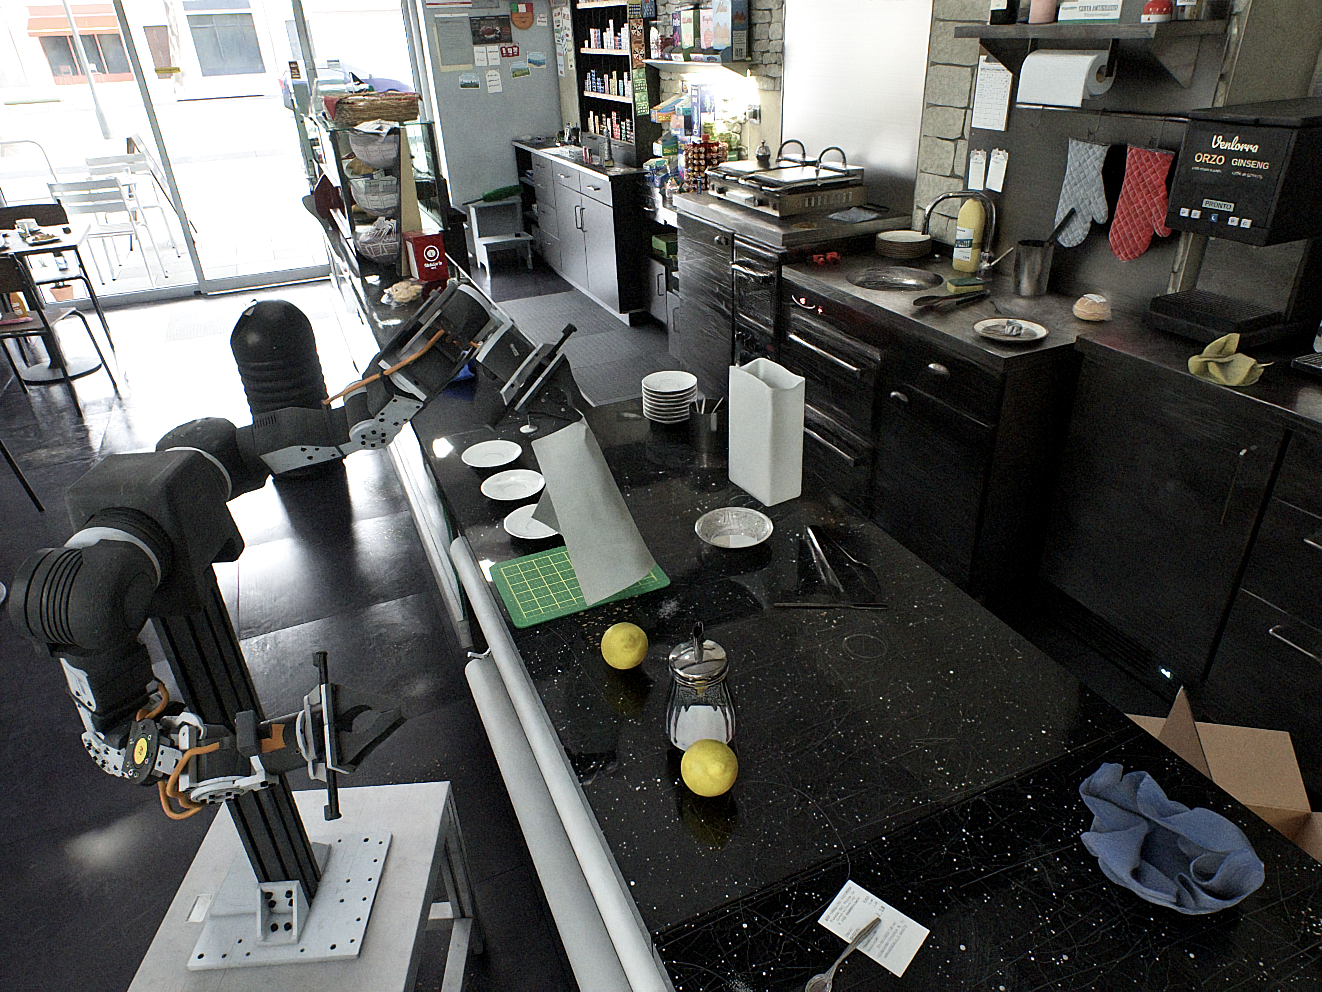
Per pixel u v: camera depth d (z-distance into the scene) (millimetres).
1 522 3451
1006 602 2736
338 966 1259
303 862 1318
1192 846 837
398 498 3499
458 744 2285
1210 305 2106
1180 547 2089
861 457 2863
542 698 1078
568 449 1104
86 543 916
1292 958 752
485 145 6529
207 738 933
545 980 1712
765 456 1433
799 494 1499
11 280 4065
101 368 5039
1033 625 2630
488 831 2035
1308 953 755
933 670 1096
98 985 1739
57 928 1855
